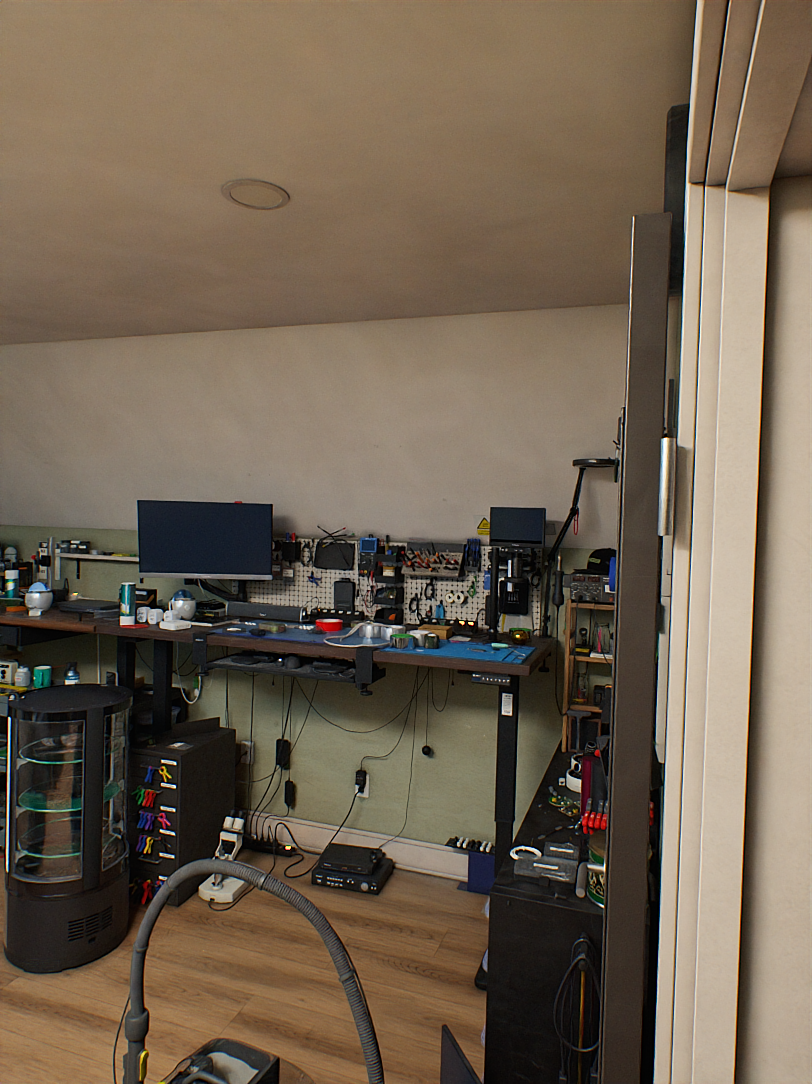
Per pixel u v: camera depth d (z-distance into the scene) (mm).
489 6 1019
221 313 2643
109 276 2257
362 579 3595
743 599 645
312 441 3212
